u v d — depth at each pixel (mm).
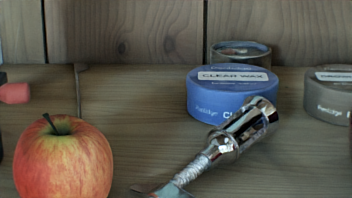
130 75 651
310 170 427
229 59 587
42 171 326
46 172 325
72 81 631
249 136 468
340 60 683
